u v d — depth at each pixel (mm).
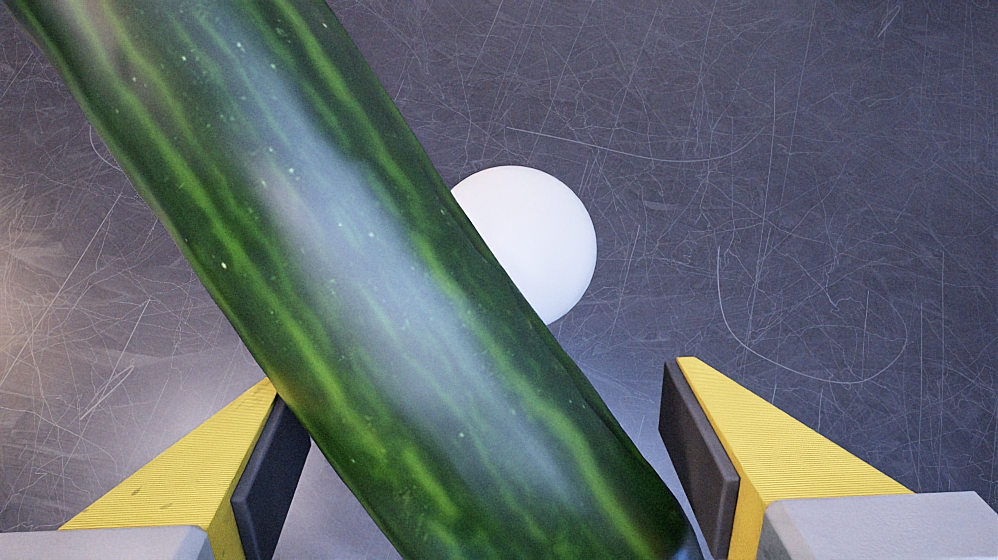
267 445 90
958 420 401
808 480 77
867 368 408
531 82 462
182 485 81
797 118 467
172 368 381
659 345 404
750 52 483
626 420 388
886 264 433
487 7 482
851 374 406
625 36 481
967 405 404
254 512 83
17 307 387
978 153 467
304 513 360
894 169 458
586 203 434
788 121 465
